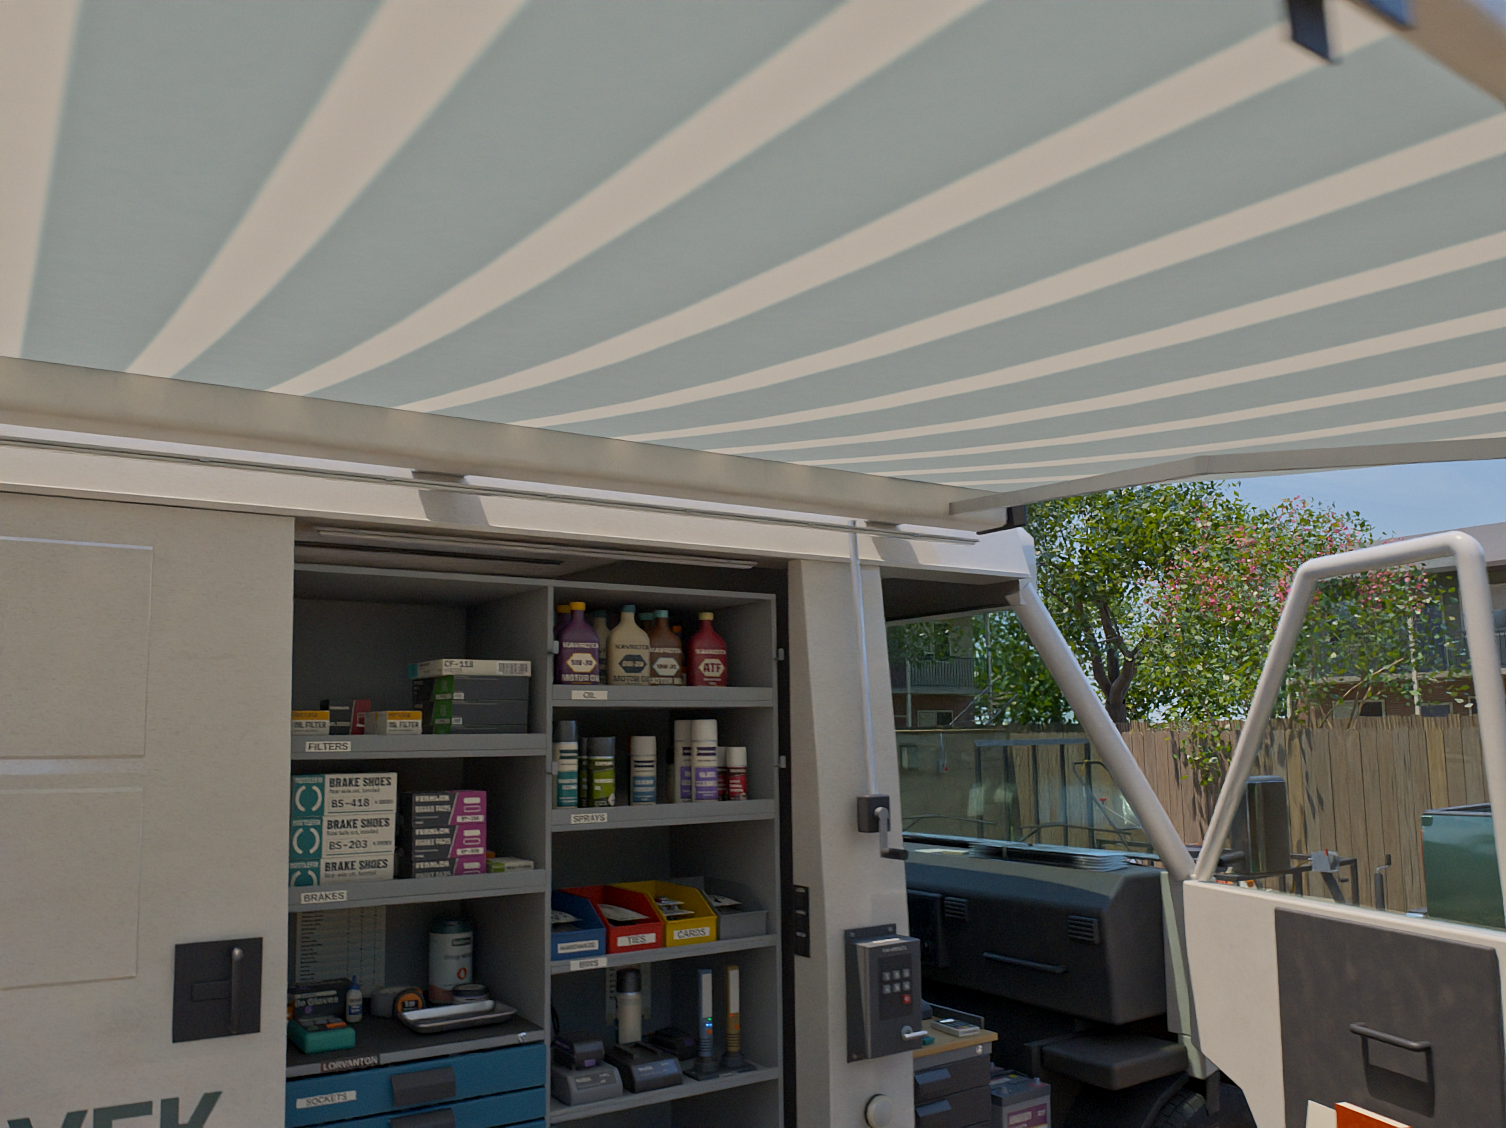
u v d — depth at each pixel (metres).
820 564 3.043
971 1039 3.331
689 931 2.825
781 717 3.172
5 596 2.016
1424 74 0.776
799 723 2.968
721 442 2.447
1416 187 0.952
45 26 0.743
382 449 2.259
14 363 1.922
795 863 2.940
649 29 0.745
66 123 0.887
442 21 0.738
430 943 2.841
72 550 2.091
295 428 2.167
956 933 4.118
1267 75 0.785
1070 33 0.740
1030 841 13.339
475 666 2.640
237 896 2.126
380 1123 2.331
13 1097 1.877
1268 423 1.871
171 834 2.085
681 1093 2.728
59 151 0.940
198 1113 2.026
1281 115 0.839
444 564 4.041
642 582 3.878
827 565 3.055
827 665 2.981
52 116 0.875
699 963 3.215
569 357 1.600
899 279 1.204
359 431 2.233
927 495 3.021
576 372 1.705
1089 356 1.482
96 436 2.185
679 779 2.992
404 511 2.467
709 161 0.935
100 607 2.096
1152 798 3.626
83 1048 1.945
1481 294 1.205
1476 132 0.855
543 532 2.616
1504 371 1.503
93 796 2.023
